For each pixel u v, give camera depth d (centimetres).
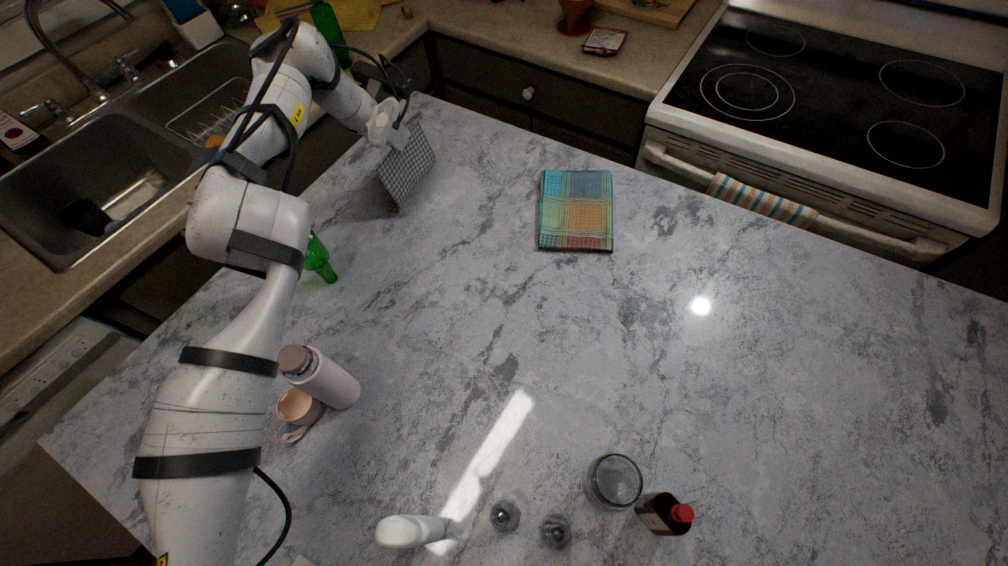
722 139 99.5
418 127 93.2
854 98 102.2
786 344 77.0
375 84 75.4
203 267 106.0
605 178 96.5
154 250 92.6
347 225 95.5
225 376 37.4
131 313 97.8
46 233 107.5
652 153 109.3
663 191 96.5
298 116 52.0
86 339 90.2
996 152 91.6
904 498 64.1
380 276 88.3
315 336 82.0
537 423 71.9
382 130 72.5
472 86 143.8
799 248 87.2
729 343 77.6
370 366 78.4
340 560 63.2
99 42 114.1
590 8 128.4
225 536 36.6
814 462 67.1
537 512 65.3
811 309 80.3
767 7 121.6
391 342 80.6
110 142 116.2
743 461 67.6
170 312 103.9
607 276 85.9
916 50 110.5
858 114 99.3
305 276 89.1
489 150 105.6
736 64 110.8
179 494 34.1
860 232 94.5
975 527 61.8
